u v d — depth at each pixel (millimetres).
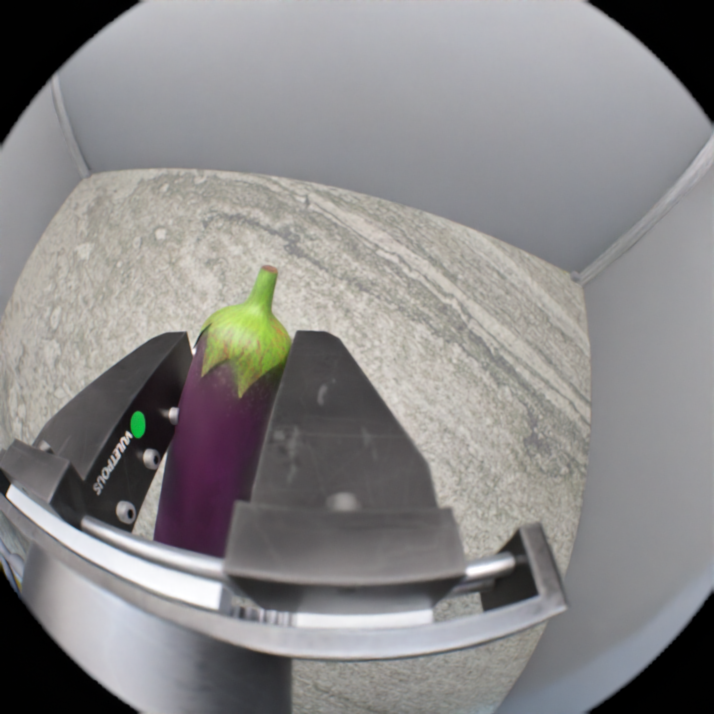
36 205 342
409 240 515
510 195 448
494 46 209
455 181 459
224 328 86
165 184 494
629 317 403
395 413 415
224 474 94
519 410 444
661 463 263
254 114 388
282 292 448
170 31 178
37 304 365
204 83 314
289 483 55
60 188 408
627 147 251
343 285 466
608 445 393
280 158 482
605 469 381
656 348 327
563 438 440
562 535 384
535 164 371
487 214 505
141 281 420
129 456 66
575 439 442
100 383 75
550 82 227
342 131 412
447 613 327
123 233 444
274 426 68
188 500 93
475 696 256
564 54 170
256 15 195
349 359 93
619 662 109
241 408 91
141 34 153
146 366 84
